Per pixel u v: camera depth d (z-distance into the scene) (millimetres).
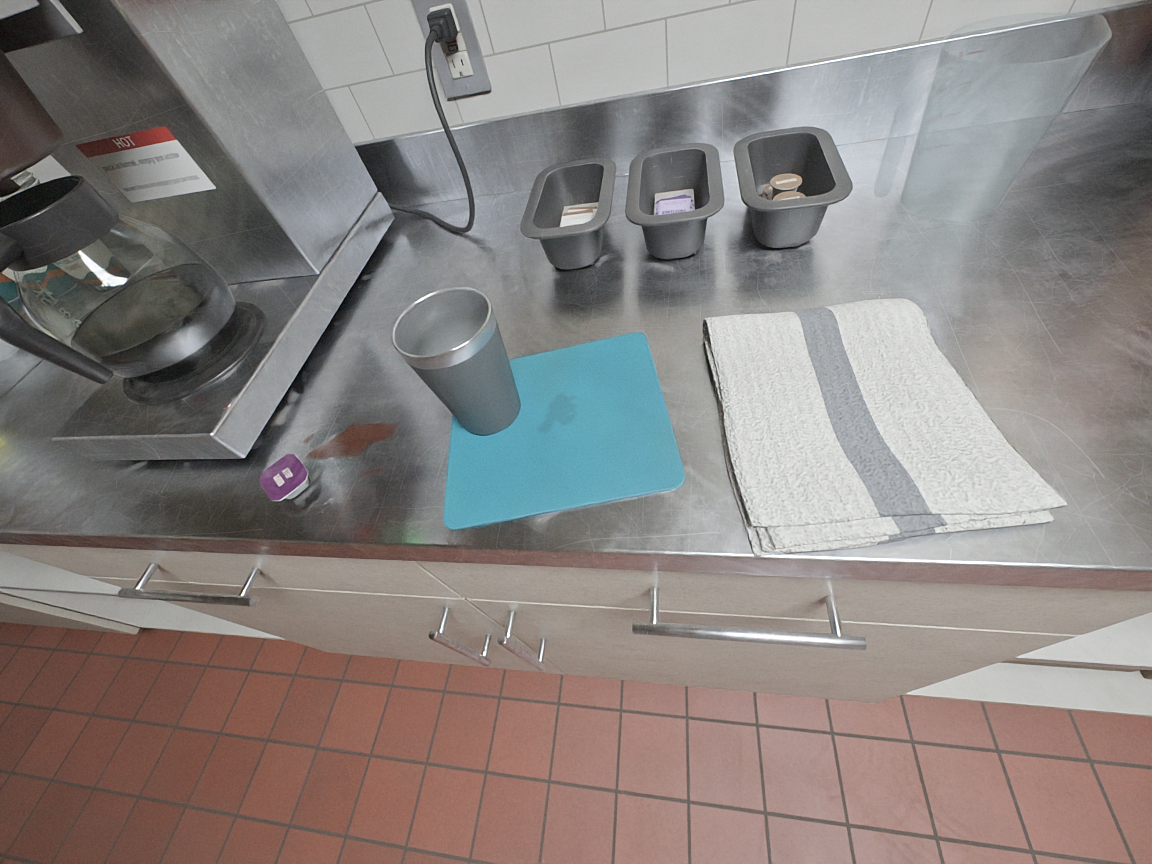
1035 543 301
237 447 461
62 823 1155
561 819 975
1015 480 311
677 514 360
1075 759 883
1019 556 299
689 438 399
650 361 457
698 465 382
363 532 406
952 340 407
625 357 466
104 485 506
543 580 469
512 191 731
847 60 554
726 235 558
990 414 360
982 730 932
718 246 549
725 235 559
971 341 403
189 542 450
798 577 386
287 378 521
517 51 608
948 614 422
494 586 507
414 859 982
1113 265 422
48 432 585
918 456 336
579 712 1084
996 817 858
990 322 411
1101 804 843
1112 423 338
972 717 947
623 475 386
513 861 950
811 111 600
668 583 435
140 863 1073
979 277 444
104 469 522
